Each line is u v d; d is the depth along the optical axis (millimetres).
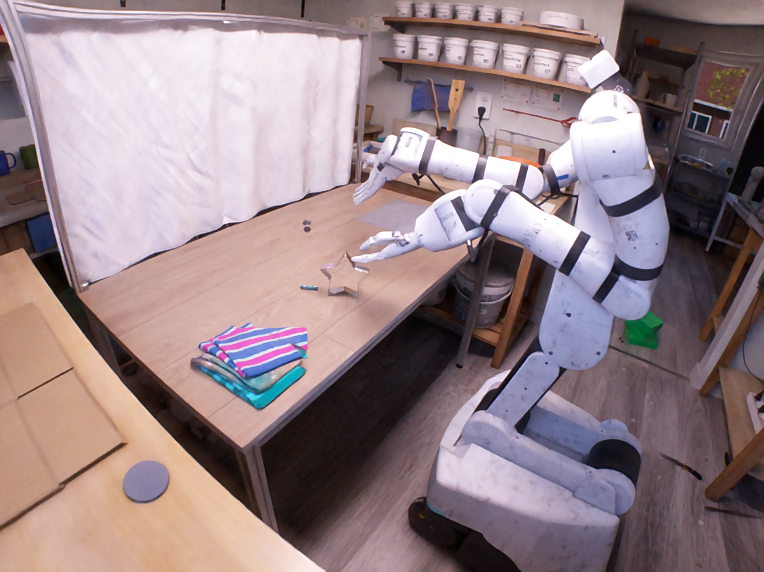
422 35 1844
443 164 972
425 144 971
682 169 4123
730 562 1038
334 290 1007
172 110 982
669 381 1867
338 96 1573
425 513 1086
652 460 1422
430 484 1039
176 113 998
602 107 492
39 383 448
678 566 1026
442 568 1065
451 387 1778
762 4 2646
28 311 577
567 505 888
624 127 467
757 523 1152
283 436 1467
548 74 1612
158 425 441
